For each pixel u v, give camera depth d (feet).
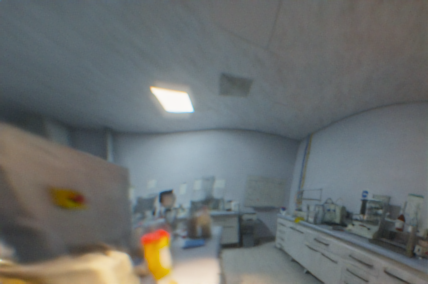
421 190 4.631
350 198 7.506
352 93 3.823
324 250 5.978
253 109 4.645
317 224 6.642
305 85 3.185
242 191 9.997
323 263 6.136
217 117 3.866
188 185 6.204
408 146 4.481
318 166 9.303
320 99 4.609
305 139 10.329
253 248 10.257
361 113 5.632
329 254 5.757
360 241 4.386
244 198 10.377
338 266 5.430
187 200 6.675
